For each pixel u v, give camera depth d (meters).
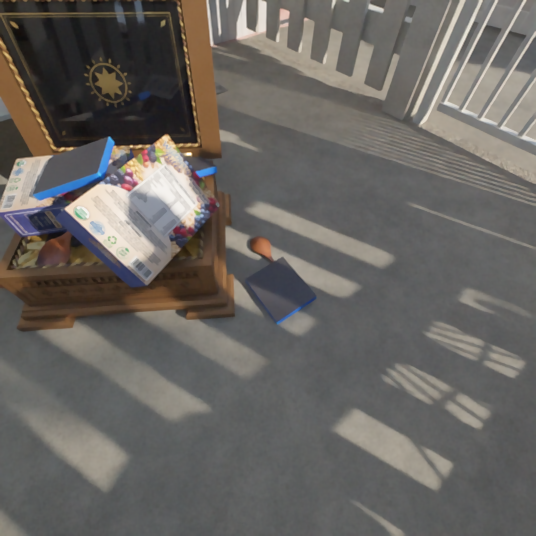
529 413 0.516
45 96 0.564
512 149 0.956
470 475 0.464
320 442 0.485
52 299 0.553
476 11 0.788
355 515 0.434
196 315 0.588
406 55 0.920
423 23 0.845
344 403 0.519
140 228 0.435
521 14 1.460
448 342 0.586
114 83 0.559
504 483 0.459
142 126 0.616
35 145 0.615
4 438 0.481
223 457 0.471
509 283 0.666
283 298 0.613
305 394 0.527
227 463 0.467
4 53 0.508
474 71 1.273
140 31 0.509
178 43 0.525
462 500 0.446
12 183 0.510
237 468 0.464
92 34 0.507
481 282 0.667
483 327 0.605
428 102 0.965
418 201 0.811
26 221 0.496
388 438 0.490
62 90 0.560
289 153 0.923
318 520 0.430
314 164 0.894
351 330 0.596
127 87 0.565
